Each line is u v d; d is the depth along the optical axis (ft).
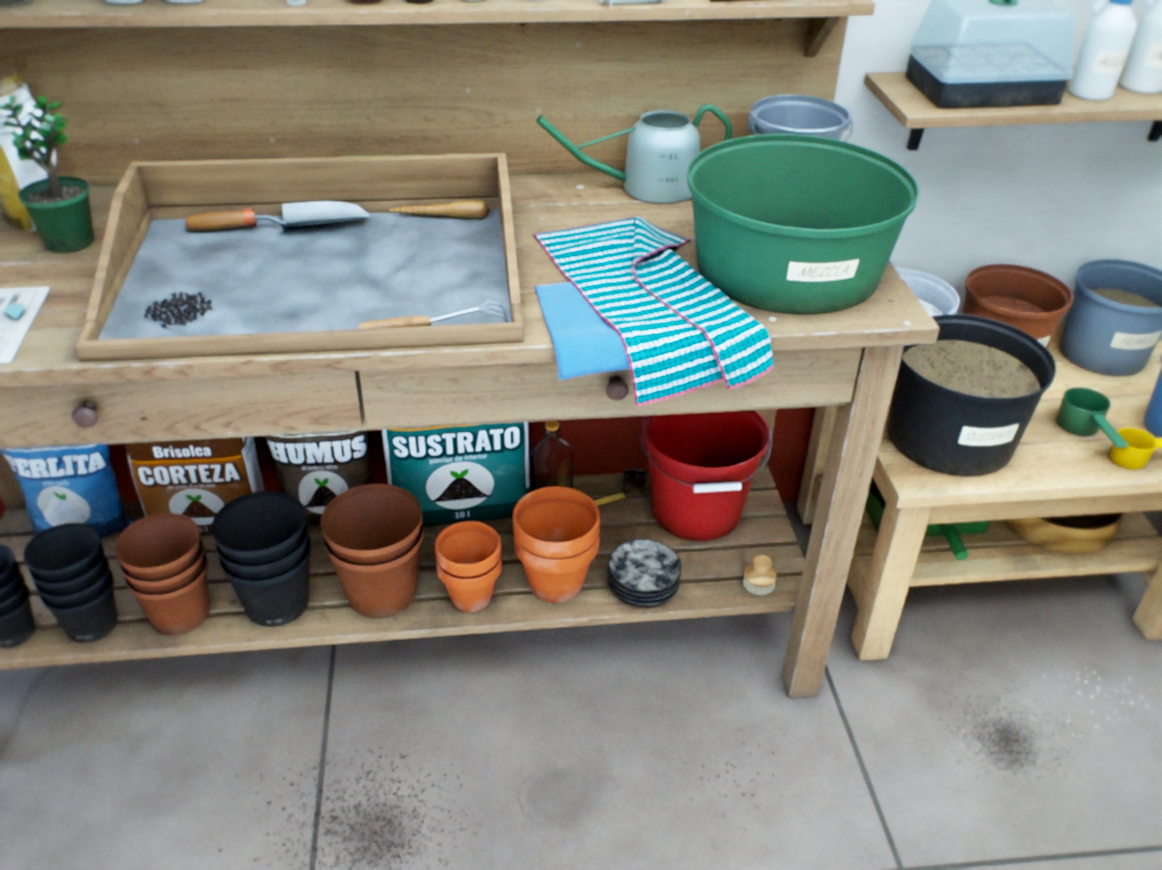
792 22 5.945
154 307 4.971
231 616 6.462
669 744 6.555
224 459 6.633
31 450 6.503
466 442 6.725
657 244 5.509
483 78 5.946
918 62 6.025
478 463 6.849
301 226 5.699
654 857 5.958
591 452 7.849
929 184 6.793
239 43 5.692
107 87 5.760
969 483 6.149
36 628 6.418
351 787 6.281
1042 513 6.437
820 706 6.805
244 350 4.718
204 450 6.576
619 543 7.025
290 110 5.939
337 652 7.092
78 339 4.648
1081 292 6.931
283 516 6.390
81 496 6.676
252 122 5.958
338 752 6.472
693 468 6.536
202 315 4.956
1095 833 6.135
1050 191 6.923
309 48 5.745
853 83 6.323
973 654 7.173
